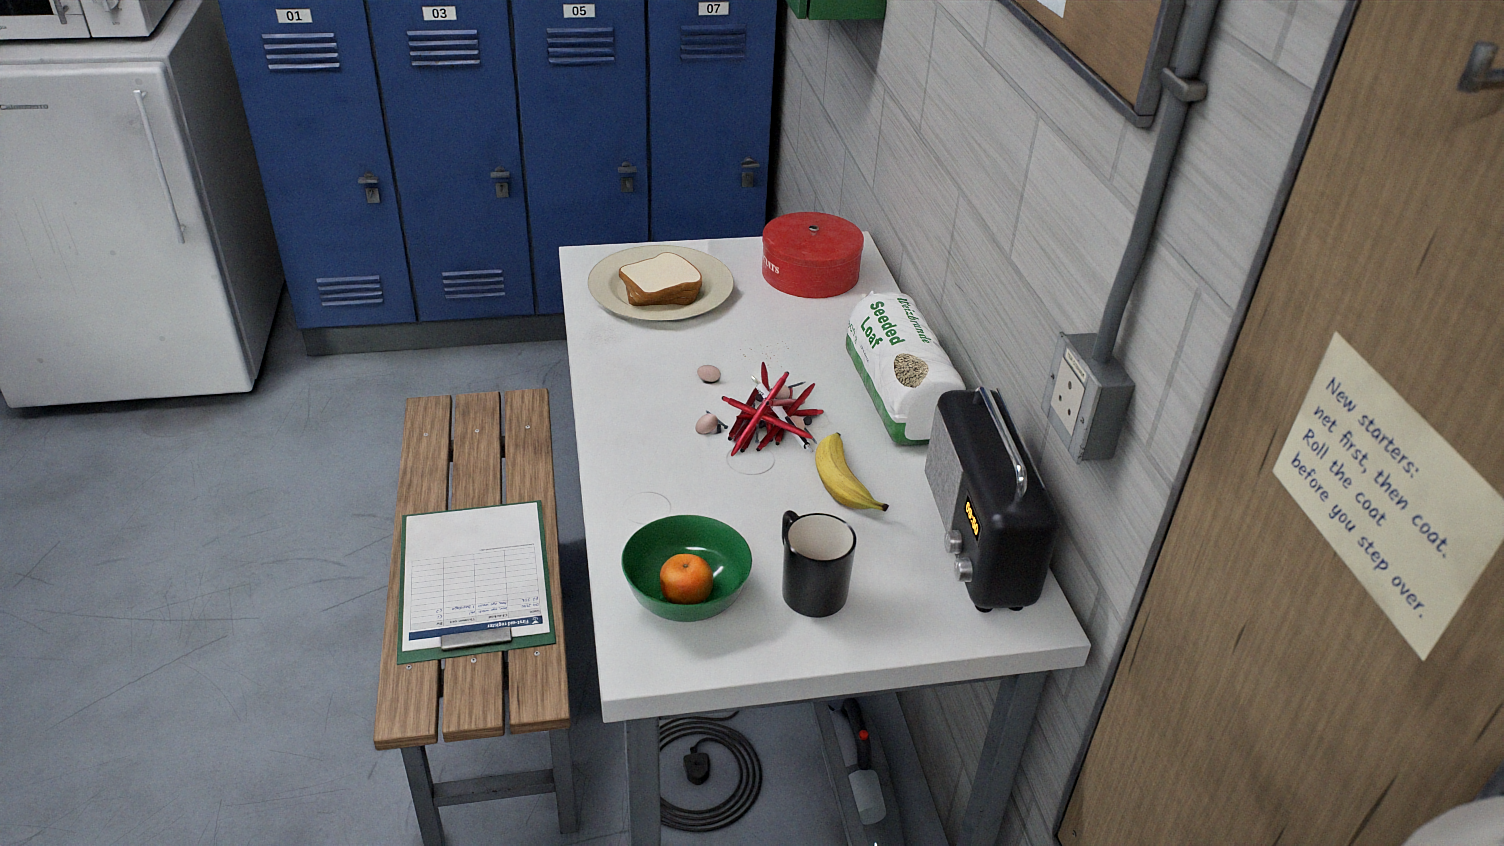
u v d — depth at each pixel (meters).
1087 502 1.307
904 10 1.808
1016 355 1.475
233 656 2.176
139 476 2.573
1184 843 1.124
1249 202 0.963
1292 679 0.933
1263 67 0.931
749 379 1.689
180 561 2.369
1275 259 0.912
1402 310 0.780
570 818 1.881
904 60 1.828
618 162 2.739
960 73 1.592
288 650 2.193
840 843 1.912
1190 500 1.065
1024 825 1.574
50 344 2.598
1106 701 1.268
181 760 1.990
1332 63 0.826
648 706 1.230
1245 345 0.961
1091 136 1.229
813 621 1.313
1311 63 0.873
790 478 1.513
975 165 1.564
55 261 2.480
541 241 2.831
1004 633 1.310
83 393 2.689
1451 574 0.755
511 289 2.898
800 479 1.512
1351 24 0.808
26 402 2.678
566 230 2.825
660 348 1.744
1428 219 0.751
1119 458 1.223
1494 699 0.728
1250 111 0.952
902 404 1.521
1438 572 0.766
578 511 2.538
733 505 1.466
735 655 1.268
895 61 1.873
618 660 1.256
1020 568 1.273
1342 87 0.821
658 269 1.848
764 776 2.010
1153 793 1.178
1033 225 1.393
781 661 1.264
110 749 2.002
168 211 2.456
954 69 1.614
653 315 1.784
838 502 1.478
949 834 1.909
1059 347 1.246
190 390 2.735
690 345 1.754
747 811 1.953
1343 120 0.823
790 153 2.712
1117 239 1.191
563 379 2.934
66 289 2.524
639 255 1.934
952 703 1.840
